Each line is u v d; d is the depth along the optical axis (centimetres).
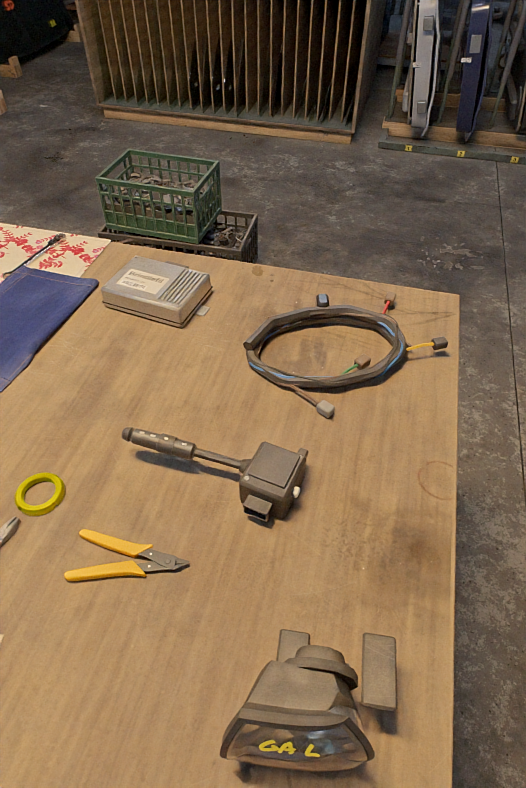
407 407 74.7
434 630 54.1
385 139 325.0
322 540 60.8
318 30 316.2
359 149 325.4
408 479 66.5
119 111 352.8
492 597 137.2
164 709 49.1
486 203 279.9
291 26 312.7
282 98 326.0
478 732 116.8
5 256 99.8
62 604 55.7
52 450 69.3
